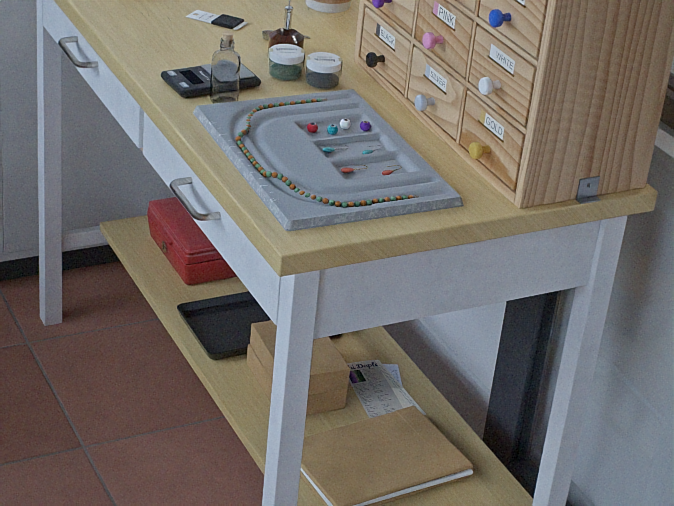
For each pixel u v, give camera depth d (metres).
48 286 2.901
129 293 3.069
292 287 1.826
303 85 2.176
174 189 2.049
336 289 1.868
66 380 2.799
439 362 2.824
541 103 1.844
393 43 2.142
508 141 1.912
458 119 2.016
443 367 2.813
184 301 2.681
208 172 1.934
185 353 2.559
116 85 2.312
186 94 2.096
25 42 2.788
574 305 2.102
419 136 2.068
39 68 2.688
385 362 2.575
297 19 2.385
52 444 2.637
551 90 1.840
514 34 1.862
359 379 2.523
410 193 1.902
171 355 2.897
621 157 1.949
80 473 2.578
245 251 1.944
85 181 2.991
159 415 2.734
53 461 2.598
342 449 2.321
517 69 1.868
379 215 1.862
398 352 2.604
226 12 2.384
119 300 3.044
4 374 2.798
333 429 2.361
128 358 2.876
